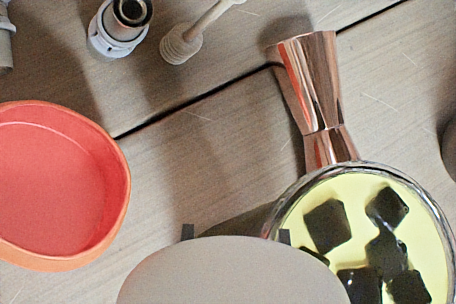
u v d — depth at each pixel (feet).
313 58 1.460
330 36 1.481
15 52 1.376
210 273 0.673
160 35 1.498
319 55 1.463
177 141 1.478
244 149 1.532
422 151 1.711
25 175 1.342
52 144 1.370
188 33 1.392
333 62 1.485
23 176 1.340
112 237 1.266
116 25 1.252
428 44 1.768
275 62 1.493
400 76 1.719
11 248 1.132
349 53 1.671
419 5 1.776
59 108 1.189
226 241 0.723
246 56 1.567
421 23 1.769
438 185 1.715
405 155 1.690
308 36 1.453
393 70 1.713
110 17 1.254
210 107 1.517
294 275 0.687
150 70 1.478
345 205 1.006
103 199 1.393
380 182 1.034
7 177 1.328
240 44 1.566
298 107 1.490
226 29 1.558
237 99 1.543
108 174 1.377
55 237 1.346
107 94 1.435
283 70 1.484
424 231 1.051
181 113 1.491
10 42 1.316
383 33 1.719
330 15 1.667
